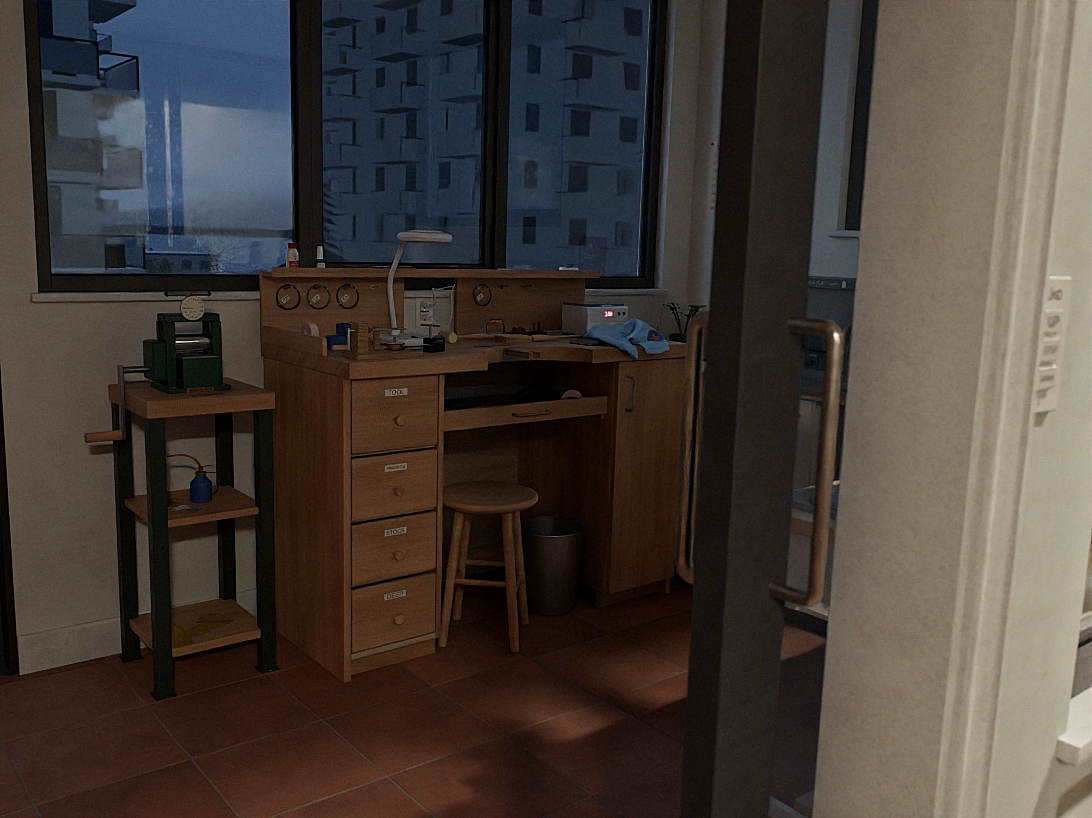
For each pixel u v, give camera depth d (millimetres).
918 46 804
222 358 2979
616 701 2693
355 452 2671
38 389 2674
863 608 887
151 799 2160
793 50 810
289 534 2966
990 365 790
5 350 2611
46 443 2707
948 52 785
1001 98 755
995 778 914
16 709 2544
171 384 2647
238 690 2688
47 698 2609
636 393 3275
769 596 899
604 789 2258
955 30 779
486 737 2475
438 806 2167
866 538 879
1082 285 877
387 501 2757
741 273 819
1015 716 922
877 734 886
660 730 2539
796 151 831
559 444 3474
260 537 2741
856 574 890
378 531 2753
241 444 3056
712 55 3982
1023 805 963
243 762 2323
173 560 2976
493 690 2736
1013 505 826
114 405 2729
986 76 763
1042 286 798
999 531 823
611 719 2590
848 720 909
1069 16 764
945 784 850
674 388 3385
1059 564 933
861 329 866
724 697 880
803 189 844
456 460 3497
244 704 2609
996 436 796
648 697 2722
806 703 2719
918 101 808
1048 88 765
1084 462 934
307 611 2908
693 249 4143
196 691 2675
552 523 3466
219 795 2185
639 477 3342
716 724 881
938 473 820
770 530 886
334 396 2663
